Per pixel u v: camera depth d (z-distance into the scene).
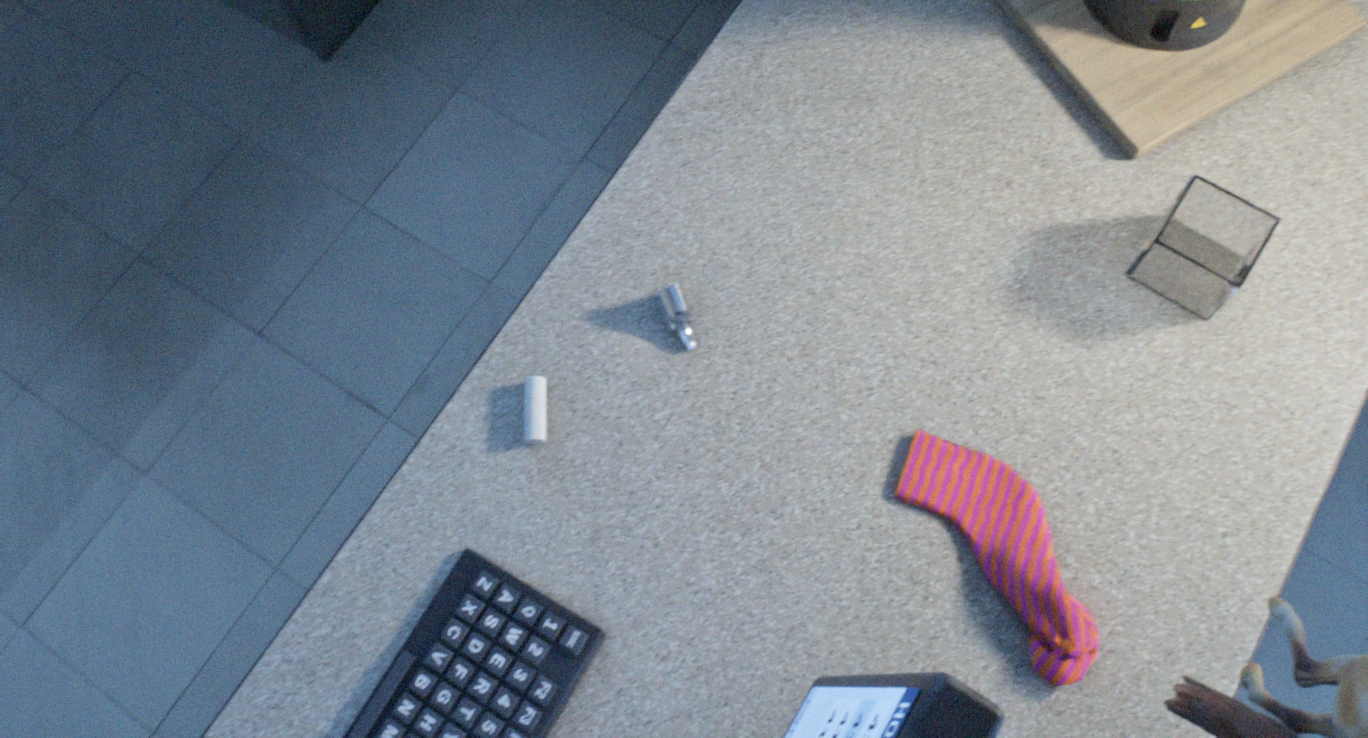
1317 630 1.782
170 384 2.070
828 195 1.084
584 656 0.912
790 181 1.093
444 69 2.304
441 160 2.221
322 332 2.092
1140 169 1.074
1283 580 0.922
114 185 2.245
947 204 1.072
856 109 1.119
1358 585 1.804
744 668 0.920
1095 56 1.105
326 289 2.126
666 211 1.088
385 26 2.356
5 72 2.372
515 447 1.006
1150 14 1.075
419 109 2.270
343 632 0.952
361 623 0.954
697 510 0.973
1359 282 1.016
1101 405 0.987
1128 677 0.899
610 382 1.024
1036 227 1.057
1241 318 1.010
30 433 2.050
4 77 2.367
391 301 2.107
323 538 1.940
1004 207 1.067
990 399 0.995
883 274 1.048
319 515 1.957
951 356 1.013
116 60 2.367
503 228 2.153
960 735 0.501
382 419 2.018
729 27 1.167
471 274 2.119
